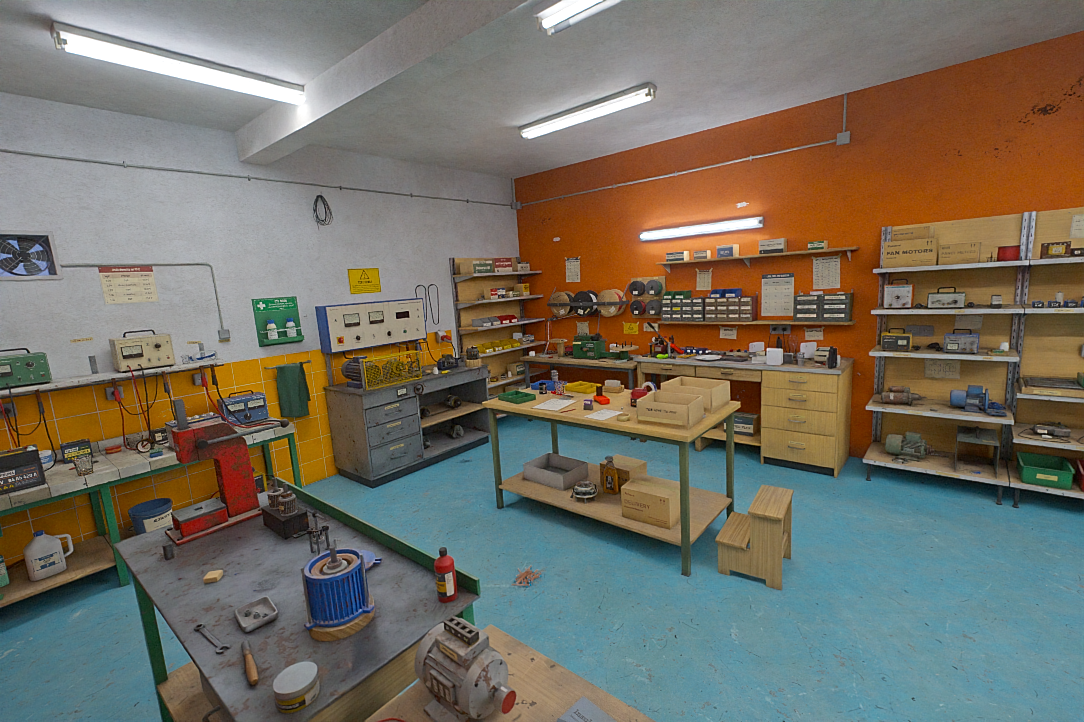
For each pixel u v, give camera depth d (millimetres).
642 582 2751
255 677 1149
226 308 3920
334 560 1323
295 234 4285
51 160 3151
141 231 3499
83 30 2356
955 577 2642
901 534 3073
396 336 4875
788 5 2536
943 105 3579
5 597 2746
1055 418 3454
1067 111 3214
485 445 5240
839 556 2883
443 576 1378
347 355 4701
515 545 3219
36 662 2469
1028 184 3374
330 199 4501
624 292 5388
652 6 2450
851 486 3758
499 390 6275
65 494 2845
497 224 6106
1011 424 3534
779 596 2568
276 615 1373
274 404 4227
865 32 2904
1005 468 3499
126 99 3176
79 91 3027
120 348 3246
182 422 1871
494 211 6055
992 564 2734
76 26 2336
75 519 3324
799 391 3960
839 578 2685
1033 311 3157
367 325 4631
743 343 4761
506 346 5821
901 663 2108
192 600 1491
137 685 2268
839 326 4219
